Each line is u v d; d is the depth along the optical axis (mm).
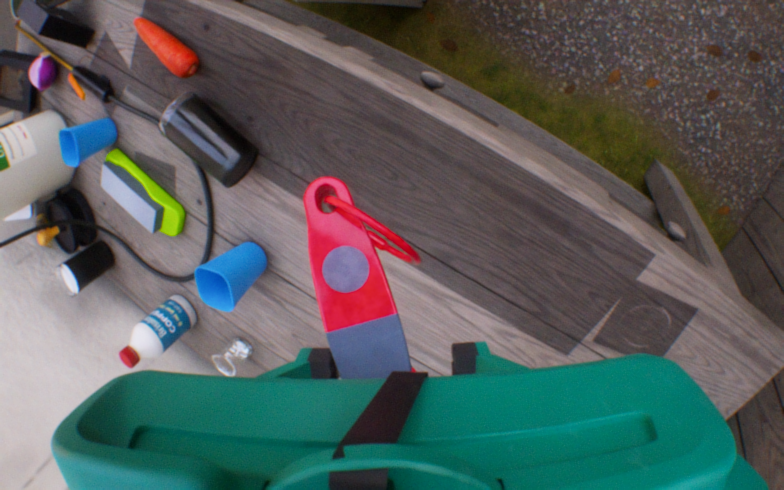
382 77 480
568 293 512
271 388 136
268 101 537
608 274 484
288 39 492
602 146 1221
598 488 80
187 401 124
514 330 559
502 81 1244
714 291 443
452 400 127
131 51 578
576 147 1251
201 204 651
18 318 682
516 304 542
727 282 601
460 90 1084
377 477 78
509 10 1146
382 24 1282
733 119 1029
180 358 843
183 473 75
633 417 108
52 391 624
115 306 853
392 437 91
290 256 630
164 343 693
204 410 120
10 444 486
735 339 453
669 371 125
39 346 673
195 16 517
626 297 488
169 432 109
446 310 580
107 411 107
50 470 506
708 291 446
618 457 89
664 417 101
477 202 504
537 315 538
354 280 183
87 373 699
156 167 656
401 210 540
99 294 851
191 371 833
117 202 734
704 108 1055
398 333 179
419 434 110
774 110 956
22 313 697
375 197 544
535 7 1117
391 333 179
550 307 528
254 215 622
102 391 117
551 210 478
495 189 490
